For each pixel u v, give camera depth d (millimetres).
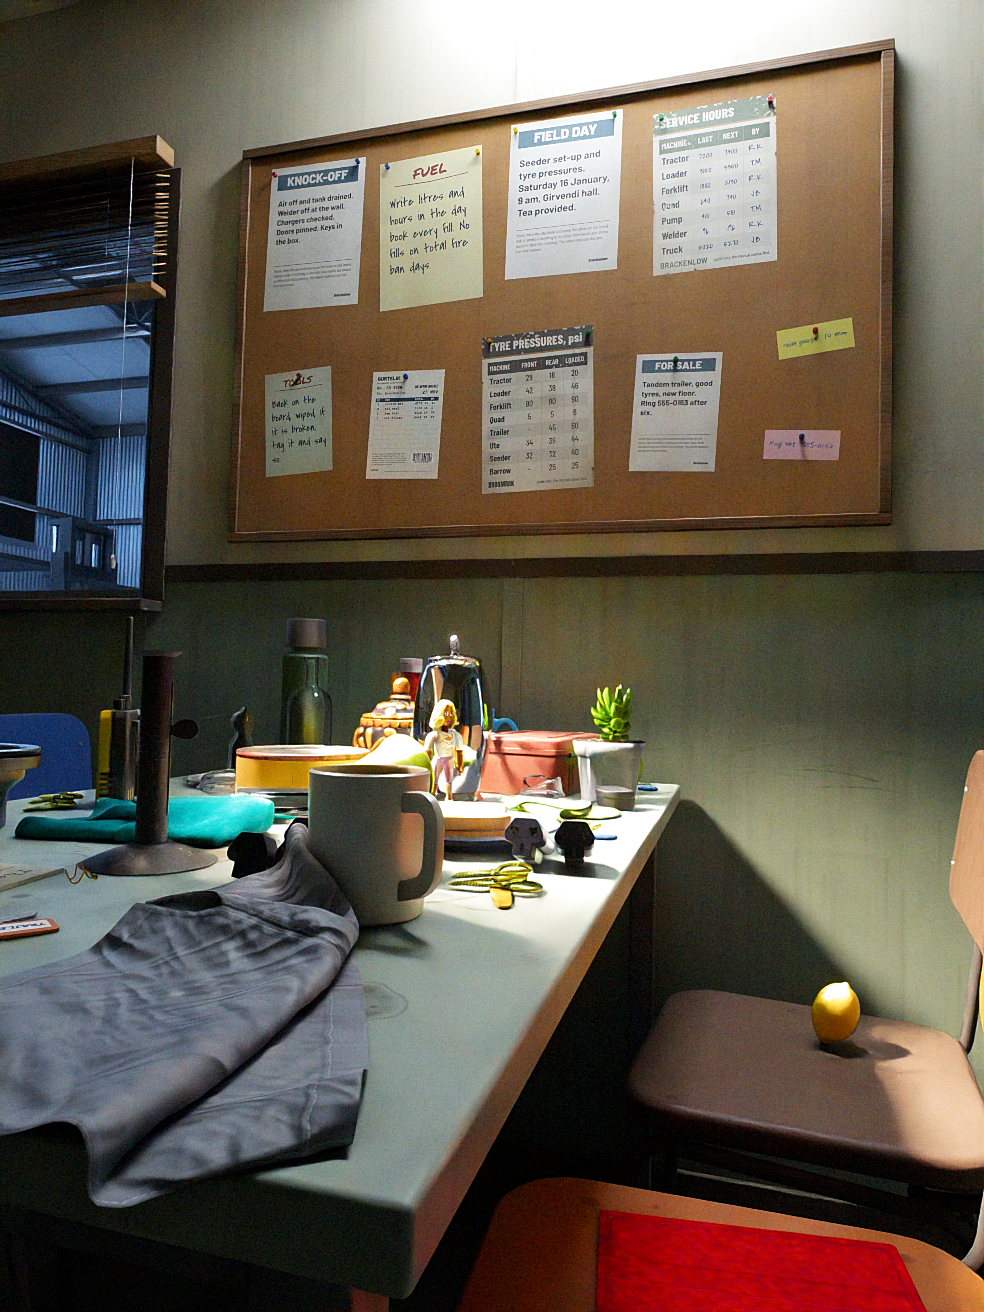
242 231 1738
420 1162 270
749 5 1493
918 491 1379
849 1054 1052
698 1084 960
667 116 1511
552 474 1537
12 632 1873
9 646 1873
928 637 1364
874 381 1394
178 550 1764
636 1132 1365
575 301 1542
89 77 1889
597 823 959
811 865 1396
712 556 1459
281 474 1691
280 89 1751
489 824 798
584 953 526
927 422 1380
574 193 1551
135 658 1781
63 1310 1073
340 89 1712
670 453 1480
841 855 1384
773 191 1454
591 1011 1483
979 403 1360
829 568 1406
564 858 703
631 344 1509
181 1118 287
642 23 1545
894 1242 688
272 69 1758
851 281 1412
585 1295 618
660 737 1473
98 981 418
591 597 1519
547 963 471
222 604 1729
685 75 1500
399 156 1654
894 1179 832
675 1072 989
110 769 1006
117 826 800
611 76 1556
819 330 1421
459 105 1637
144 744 702
